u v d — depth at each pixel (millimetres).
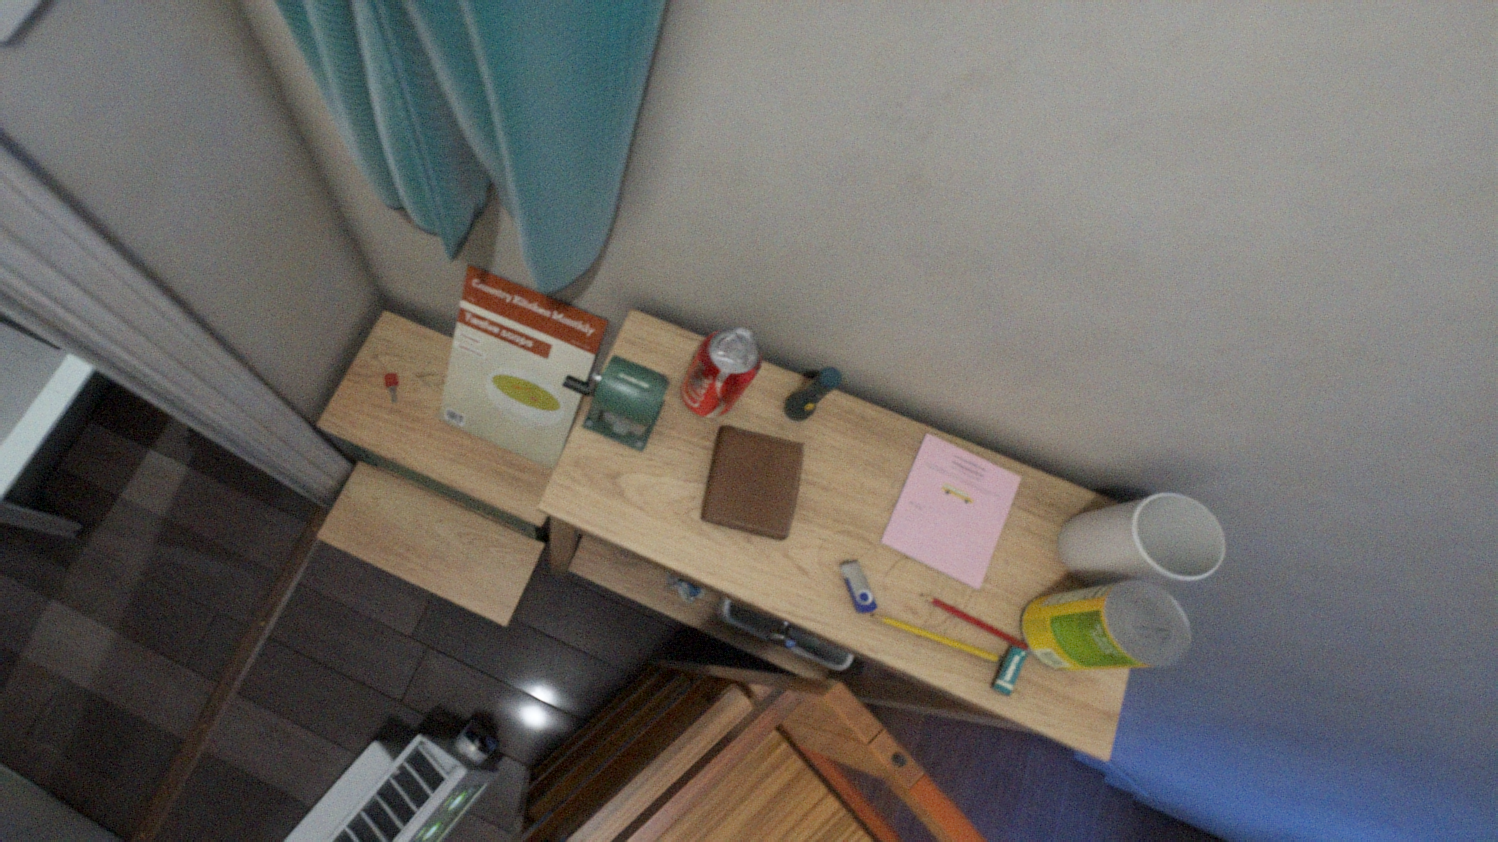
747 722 590
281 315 900
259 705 1416
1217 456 619
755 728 578
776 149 517
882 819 692
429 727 1401
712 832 703
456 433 1073
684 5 443
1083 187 439
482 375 999
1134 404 604
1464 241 373
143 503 1537
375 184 661
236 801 1365
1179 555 658
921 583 707
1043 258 503
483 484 1049
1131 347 545
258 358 892
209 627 1461
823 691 518
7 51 464
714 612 1304
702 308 763
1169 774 1925
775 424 757
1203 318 491
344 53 478
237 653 1441
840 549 718
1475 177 345
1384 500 580
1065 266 501
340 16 446
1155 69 362
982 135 436
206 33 607
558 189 514
